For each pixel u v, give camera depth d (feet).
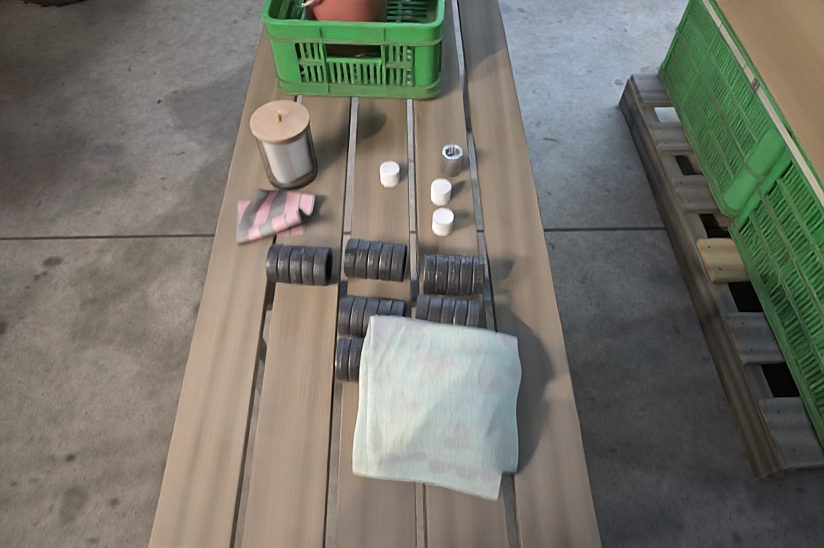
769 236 4.010
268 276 2.520
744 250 4.284
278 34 3.009
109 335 4.355
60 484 3.723
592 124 5.795
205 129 5.671
